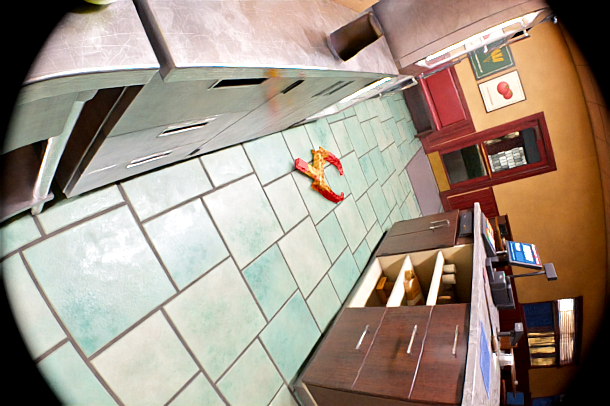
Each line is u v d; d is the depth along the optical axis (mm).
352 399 1243
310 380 1376
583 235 4493
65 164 645
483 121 4716
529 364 6036
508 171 4867
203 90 492
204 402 1083
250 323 1368
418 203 4238
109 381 837
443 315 1409
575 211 4441
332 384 1294
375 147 3314
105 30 247
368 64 899
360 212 2605
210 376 1136
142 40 280
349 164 2646
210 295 1234
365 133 3150
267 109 906
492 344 1463
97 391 797
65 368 740
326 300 1896
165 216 1150
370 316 1669
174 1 324
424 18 1154
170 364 1020
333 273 2034
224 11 397
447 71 4625
